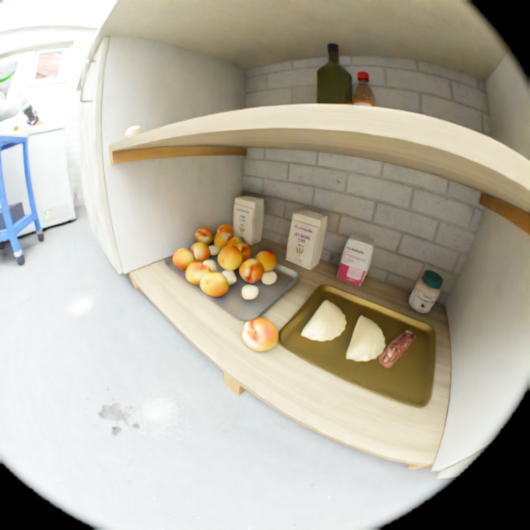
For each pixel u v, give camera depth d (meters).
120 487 0.094
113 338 0.465
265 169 0.792
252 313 0.460
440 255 0.414
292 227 0.646
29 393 0.197
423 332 0.330
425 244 0.448
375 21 0.197
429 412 0.141
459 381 0.143
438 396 0.161
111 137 0.431
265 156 0.773
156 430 0.252
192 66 0.512
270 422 0.290
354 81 0.448
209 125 0.178
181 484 0.142
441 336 0.298
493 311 0.139
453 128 0.055
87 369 0.348
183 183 0.656
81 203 1.815
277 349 0.363
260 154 0.786
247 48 0.481
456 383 0.149
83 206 1.792
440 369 0.216
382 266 0.569
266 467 0.190
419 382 0.214
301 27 0.321
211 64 0.557
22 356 0.283
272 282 0.554
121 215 0.525
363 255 0.513
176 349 0.468
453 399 0.124
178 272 0.609
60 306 0.527
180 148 0.578
